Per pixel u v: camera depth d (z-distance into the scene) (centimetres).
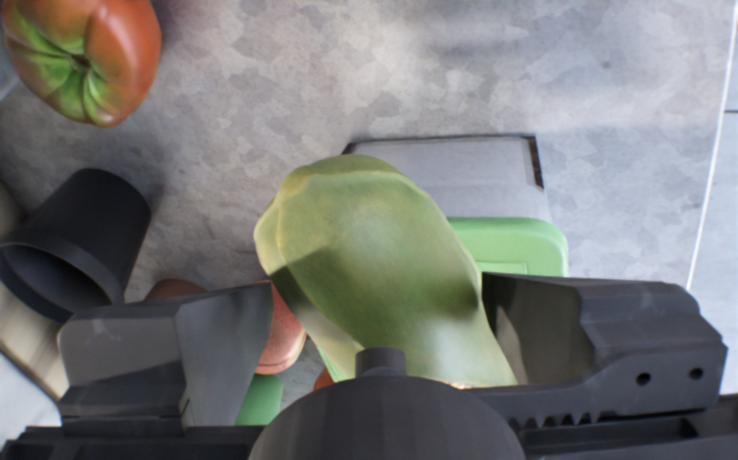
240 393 17.9
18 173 48.9
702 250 157.2
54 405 61.1
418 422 10.2
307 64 35.8
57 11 29.4
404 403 10.6
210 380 15.7
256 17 34.1
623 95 32.9
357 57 34.8
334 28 33.7
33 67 32.6
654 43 30.3
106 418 13.5
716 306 171.4
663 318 13.6
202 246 50.7
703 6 28.2
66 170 47.3
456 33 32.4
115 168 45.9
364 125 38.2
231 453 13.5
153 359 13.9
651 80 31.8
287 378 64.4
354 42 34.1
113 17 30.1
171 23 35.5
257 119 39.6
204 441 13.4
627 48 30.8
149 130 42.3
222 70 37.3
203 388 15.3
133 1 31.2
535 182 32.5
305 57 35.5
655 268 41.9
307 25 33.9
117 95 33.0
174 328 13.6
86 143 44.5
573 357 14.2
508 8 30.8
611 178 37.2
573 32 30.9
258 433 13.8
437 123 37.0
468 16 31.6
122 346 13.8
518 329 17.8
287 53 35.5
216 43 35.9
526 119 35.4
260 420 60.2
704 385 12.8
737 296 166.7
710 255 157.8
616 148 35.5
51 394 56.3
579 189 38.3
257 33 34.9
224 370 16.7
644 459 12.6
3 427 53.9
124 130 42.8
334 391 11.2
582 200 38.9
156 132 42.3
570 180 38.0
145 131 42.4
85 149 45.0
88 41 30.3
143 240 48.5
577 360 13.9
